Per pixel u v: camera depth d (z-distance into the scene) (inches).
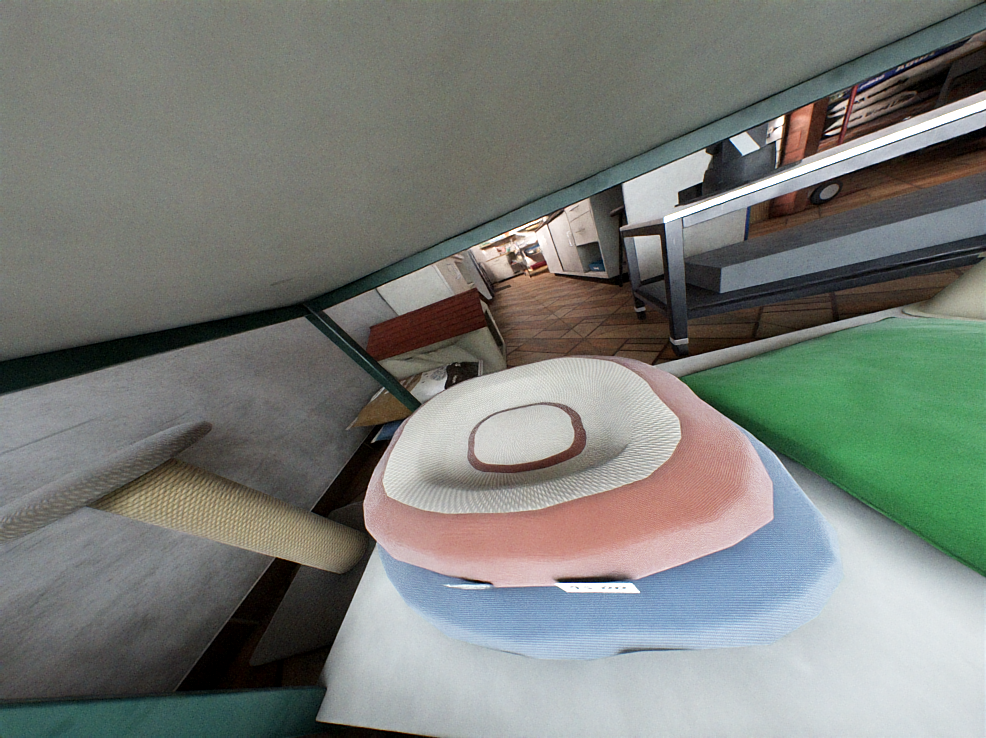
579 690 7.77
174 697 7.08
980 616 6.58
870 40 8.87
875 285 29.07
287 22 2.17
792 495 7.61
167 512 12.36
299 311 17.79
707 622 6.08
